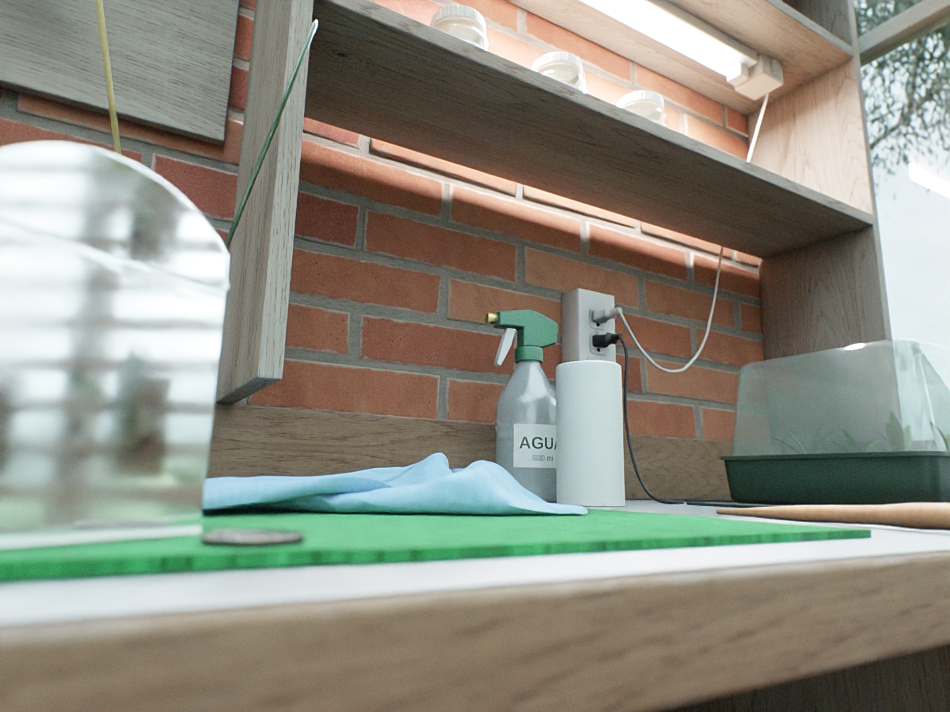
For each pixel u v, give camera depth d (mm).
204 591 125
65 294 164
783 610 191
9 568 129
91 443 167
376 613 127
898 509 362
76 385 164
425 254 850
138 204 184
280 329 508
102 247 173
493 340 886
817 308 1113
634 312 1043
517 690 140
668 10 986
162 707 105
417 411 804
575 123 770
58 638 100
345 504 319
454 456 798
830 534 283
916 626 227
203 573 148
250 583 136
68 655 100
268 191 546
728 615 178
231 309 649
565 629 149
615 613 158
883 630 216
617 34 1067
